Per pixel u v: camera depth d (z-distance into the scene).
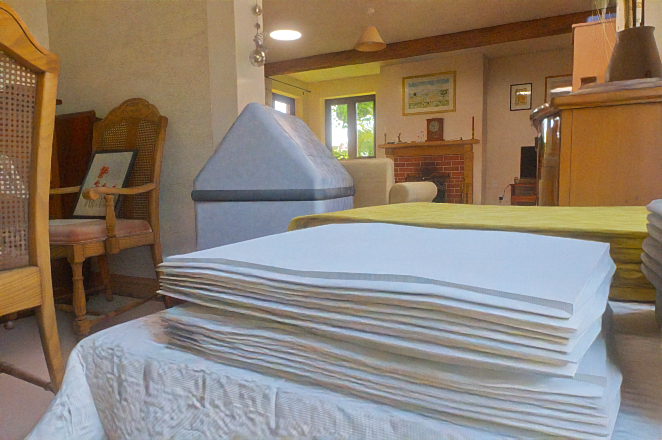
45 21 2.681
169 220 2.383
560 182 1.181
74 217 2.216
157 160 2.189
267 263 0.323
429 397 0.250
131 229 2.060
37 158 1.139
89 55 2.547
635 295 0.475
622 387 0.288
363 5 4.365
